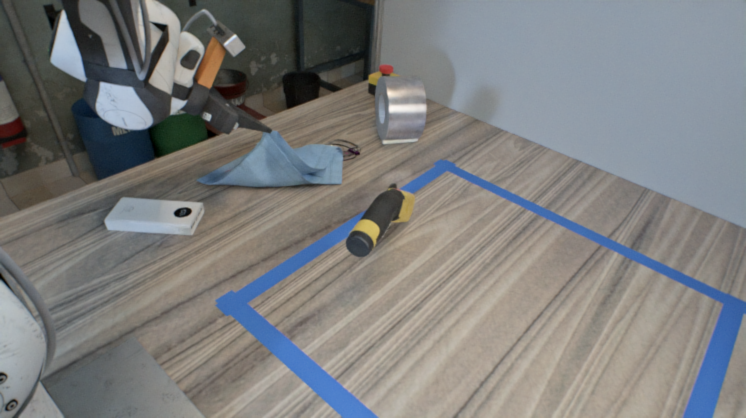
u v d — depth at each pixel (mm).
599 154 1079
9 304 230
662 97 943
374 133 1151
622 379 646
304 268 770
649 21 901
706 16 840
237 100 2649
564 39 1018
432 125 1207
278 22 2977
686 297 781
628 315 740
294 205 901
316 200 919
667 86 929
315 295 726
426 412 588
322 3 3182
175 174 954
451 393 611
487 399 608
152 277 731
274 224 853
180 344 640
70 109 2275
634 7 907
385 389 609
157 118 605
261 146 888
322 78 3498
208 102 760
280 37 3042
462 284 767
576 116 1075
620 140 1034
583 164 1104
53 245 771
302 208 896
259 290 726
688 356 685
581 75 1028
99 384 576
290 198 918
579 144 1099
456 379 628
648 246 880
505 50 1118
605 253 855
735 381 657
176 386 581
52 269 730
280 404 582
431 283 764
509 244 856
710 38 850
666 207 987
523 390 622
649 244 885
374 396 600
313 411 578
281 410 576
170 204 841
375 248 821
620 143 1037
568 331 706
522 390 622
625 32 935
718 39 844
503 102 1182
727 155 913
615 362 668
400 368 635
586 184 1036
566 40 1016
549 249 853
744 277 830
